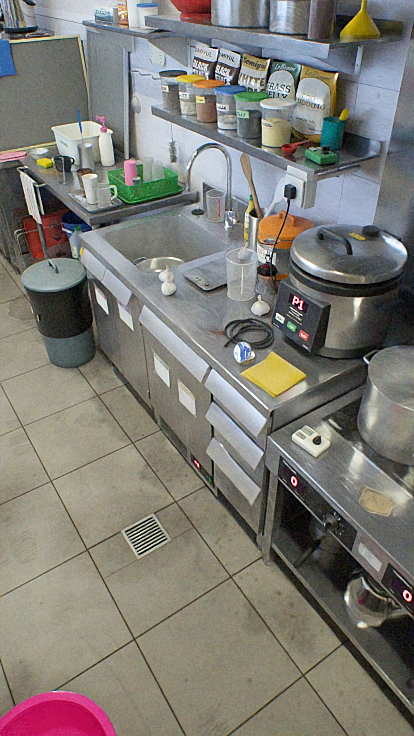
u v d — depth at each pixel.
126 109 2.875
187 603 1.802
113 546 1.978
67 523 2.060
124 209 2.447
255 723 1.517
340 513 1.296
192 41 2.238
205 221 2.397
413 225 1.613
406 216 1.622
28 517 2.084
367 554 1.258
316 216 1.987
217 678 1.613
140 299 1.936
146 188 2.492
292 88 1.727
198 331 1.705
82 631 1.731
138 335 2.124
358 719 1.521
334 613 1.599
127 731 1.505
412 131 1.498
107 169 2.899
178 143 2.645
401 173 1.581
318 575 1.698
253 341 1.658
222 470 1.788
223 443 1.780
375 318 1.485
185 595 1.824
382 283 1.422
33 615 1.774
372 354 1.598
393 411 1.297
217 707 1.551
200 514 2.086
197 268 2.006
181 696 1.575
